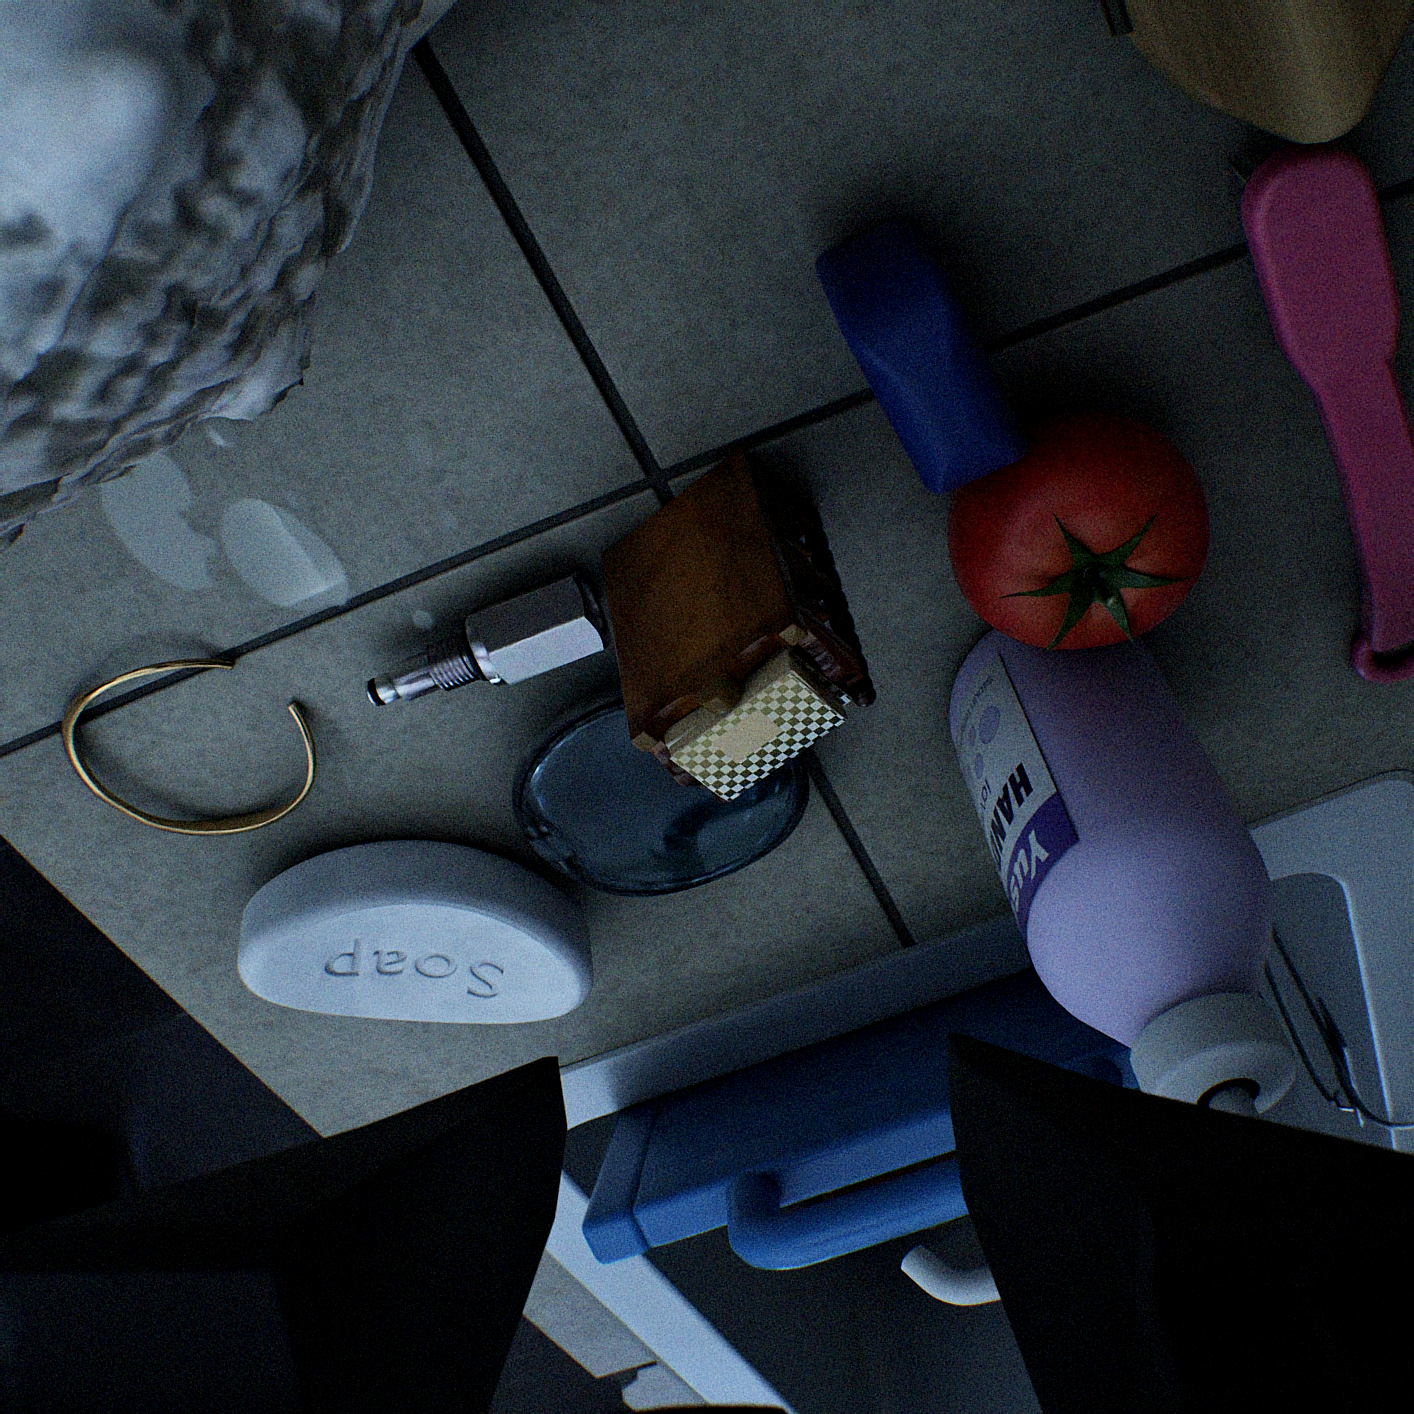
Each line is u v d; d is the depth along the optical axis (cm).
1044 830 37.8
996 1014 50.6
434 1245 15.1
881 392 33.0
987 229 35.7
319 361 35.7
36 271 18.4
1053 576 36.7
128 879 45.1
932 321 32.0
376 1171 14.0
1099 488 35.6
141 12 17.0
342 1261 13.2
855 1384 82.9
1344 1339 10.9
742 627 34.4
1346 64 29.8
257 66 19.1
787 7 32.0
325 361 35.7
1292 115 30.4
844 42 32.6
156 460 36.7
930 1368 86.5
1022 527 36.1
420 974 45.4
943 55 33.0
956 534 37.6
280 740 42.6
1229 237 36.6
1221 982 35.3
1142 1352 12.2
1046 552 36.2
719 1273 68.8
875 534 40.8
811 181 34.5
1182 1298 11.5
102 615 39.3
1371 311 35.4
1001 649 42.0
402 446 37.4
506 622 39.2
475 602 40.6
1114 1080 43.9
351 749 43.1
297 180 21.3
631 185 34.0
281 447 37.0
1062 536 36.1
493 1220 16.7
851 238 35.5
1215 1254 11.5
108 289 19.7
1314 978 66.5
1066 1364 14.6
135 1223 12.5
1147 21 28.9
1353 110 30.4
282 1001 44.6
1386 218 36.7
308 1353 12.4
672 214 34.6
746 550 35.9
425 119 32.5
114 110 15.2
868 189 34.8
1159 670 42.5
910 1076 48.7
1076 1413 14.4
